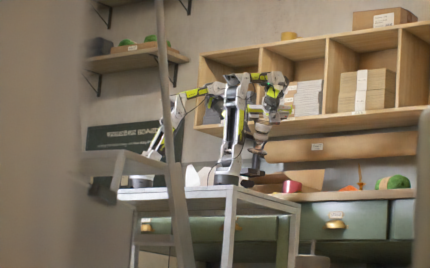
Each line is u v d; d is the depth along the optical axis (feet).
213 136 18.216
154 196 13.093
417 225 5.225
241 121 13.560
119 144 19.457
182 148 18.588
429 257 5.116
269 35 17.905
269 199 13.003
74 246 6.598
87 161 9.834
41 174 1.784
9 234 1.664
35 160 1.715
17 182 1.683
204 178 15.106
